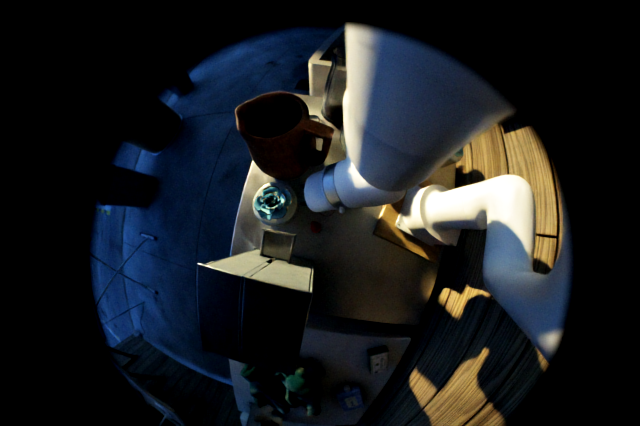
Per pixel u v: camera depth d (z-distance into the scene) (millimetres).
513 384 115
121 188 521
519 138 139
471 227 206
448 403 244
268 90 920
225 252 1164
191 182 1017
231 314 156
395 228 366
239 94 884
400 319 428
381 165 90
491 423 101
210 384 1205
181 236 1088
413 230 347
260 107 166
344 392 434
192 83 664
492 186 134
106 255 893
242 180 1082
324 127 175
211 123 921
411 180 99
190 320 1223
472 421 148
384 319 422
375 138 68
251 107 156
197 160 984
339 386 456
